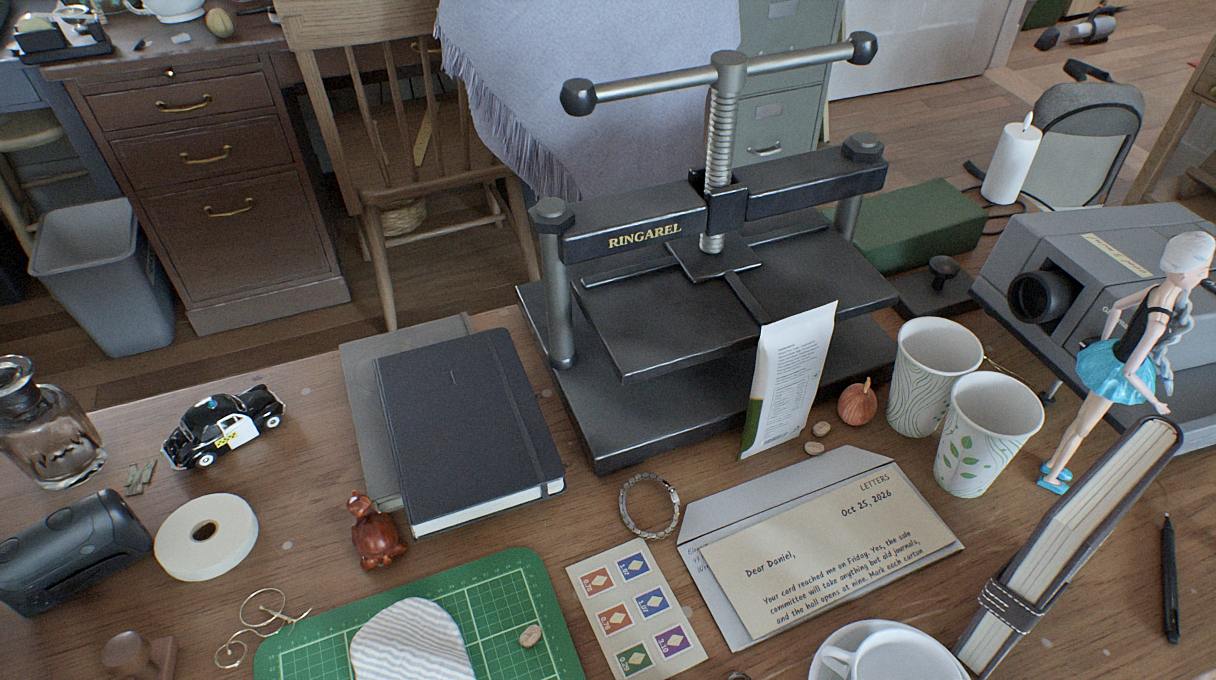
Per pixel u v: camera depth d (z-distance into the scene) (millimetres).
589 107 612
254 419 764
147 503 721
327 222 2103
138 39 1581
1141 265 765
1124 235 812
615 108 1310
